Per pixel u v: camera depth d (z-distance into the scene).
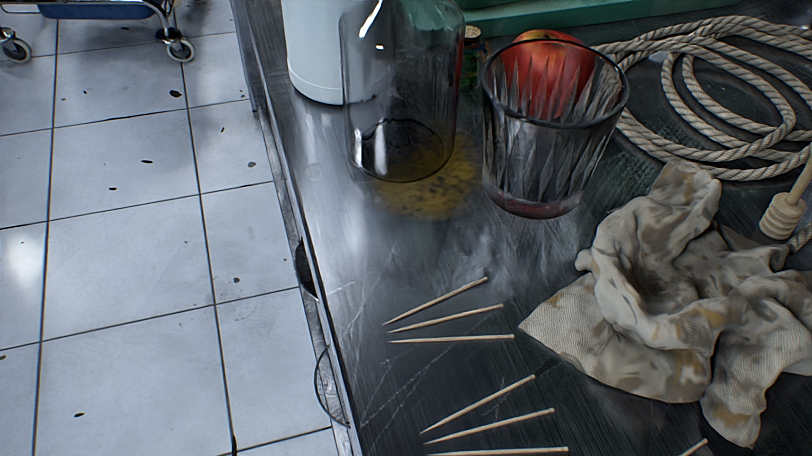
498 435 0.381
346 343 0.418
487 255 0.465
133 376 1.382
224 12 2.243
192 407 1.341
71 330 1.449
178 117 1.900
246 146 1.830
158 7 1.936
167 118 1.896
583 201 0.500
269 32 0.631
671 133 0.551
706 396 0.390
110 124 1.874
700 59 0.617
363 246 0.468
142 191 1.714
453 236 0.475
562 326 0.427
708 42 0.611
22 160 1.775
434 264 0.459
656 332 0.371
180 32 2.010
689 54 0.608
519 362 0.412
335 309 0.434
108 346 1.425
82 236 1.615
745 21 0.632
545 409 0.392
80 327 1.454
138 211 1.670
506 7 0.629
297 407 1.345
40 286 1.520
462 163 0.522
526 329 0.425
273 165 1.611
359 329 0.424
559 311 0.435
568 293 0.442
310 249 0.468
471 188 0.506
